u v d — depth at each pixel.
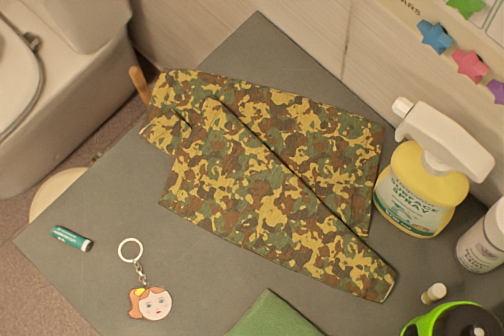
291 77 0.950
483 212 0.892
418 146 0.732
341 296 0.876
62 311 1.703
